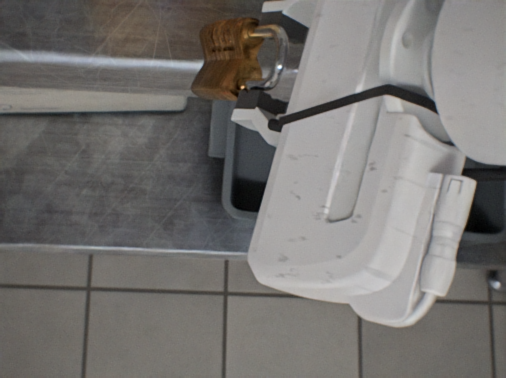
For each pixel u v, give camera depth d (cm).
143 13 58.0
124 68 57.5
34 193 124.8
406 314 36.1
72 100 122.8
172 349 143.0
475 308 149.1
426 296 35.9
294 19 46.1
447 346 147.2
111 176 126.4
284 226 40.0
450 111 34.6
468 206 36.1
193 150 128.4
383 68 37.0
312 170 39.8
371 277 36.4
